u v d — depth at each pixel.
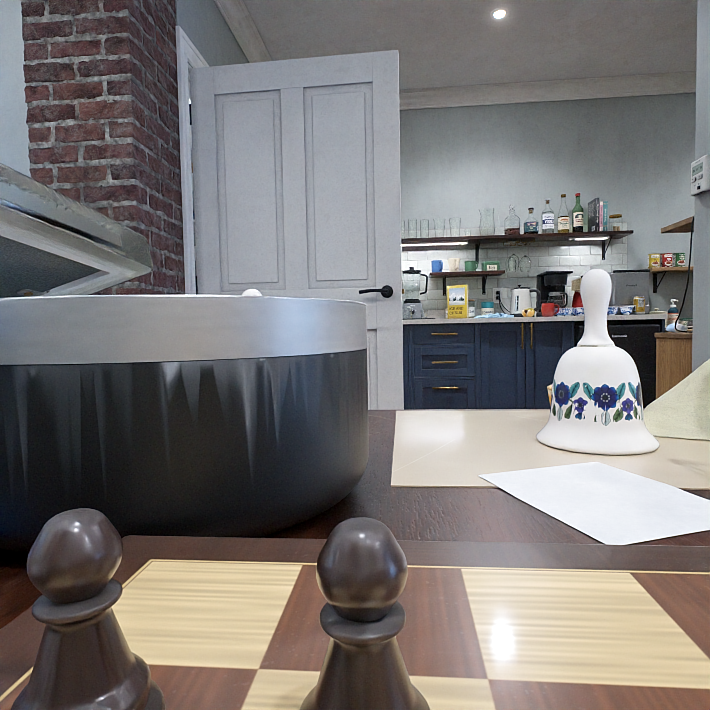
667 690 0.093
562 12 2.890
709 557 0.146
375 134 2.153
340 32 3.042
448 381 3.402
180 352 0.179
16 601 0.168
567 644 0.107
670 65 3.506
